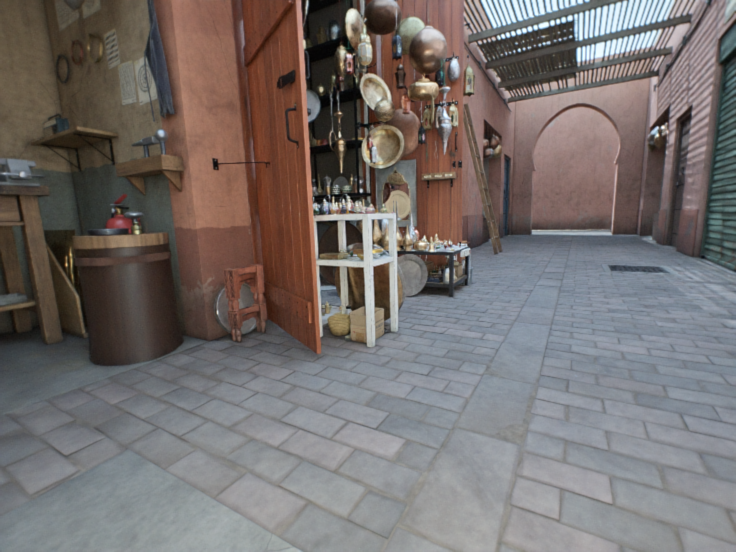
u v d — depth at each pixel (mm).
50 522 776
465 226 6186
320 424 1115
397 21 2907
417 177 3352
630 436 1016
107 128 2109
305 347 1787
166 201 1922
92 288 1589
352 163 3590
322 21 3512
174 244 1947
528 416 1130
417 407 1198
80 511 803
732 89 3897
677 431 1025
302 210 1577
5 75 2131
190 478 898
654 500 786
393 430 1071
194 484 879
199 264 1860
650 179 8187
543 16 5186
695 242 4520
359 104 3448
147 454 997
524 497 805
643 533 709
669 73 6480
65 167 2402
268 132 1831
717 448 950
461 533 721
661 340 1735
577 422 1086
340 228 2058
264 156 1929
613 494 811
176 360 1670
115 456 990
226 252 1989
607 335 1827
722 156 4072
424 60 2792
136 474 916
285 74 1562
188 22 1731
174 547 707
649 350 1622
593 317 2141
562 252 5546
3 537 742
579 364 1491
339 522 755
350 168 3611
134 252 1602
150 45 1653
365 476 887
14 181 1771
